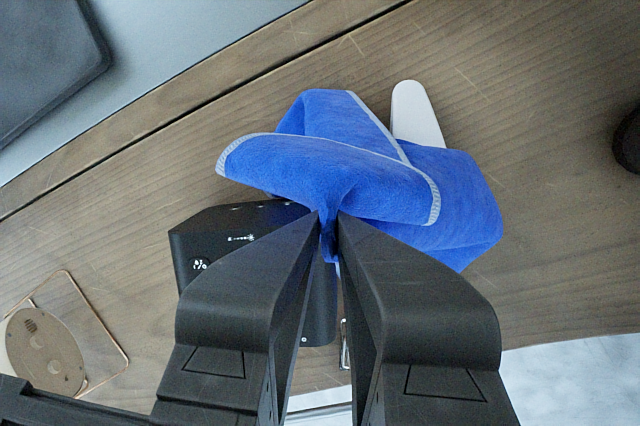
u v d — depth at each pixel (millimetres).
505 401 53
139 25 315
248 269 88
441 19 232
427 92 246
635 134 203
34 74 363
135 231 364
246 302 74
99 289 398
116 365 416
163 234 354
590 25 206
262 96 291
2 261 446
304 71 275
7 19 361
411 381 59
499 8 219
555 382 406
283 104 287
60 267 412
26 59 362
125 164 351
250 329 71
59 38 343
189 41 302
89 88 347
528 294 249
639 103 207
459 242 190
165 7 303
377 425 62
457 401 54
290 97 284
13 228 426
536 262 243
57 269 414
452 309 60
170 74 315
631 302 229
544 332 251
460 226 182
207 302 76
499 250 251
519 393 423
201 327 75
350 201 130
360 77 261
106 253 383
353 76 263
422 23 237
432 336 59
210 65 301
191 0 293
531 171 232
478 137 240
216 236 226
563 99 218
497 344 56
